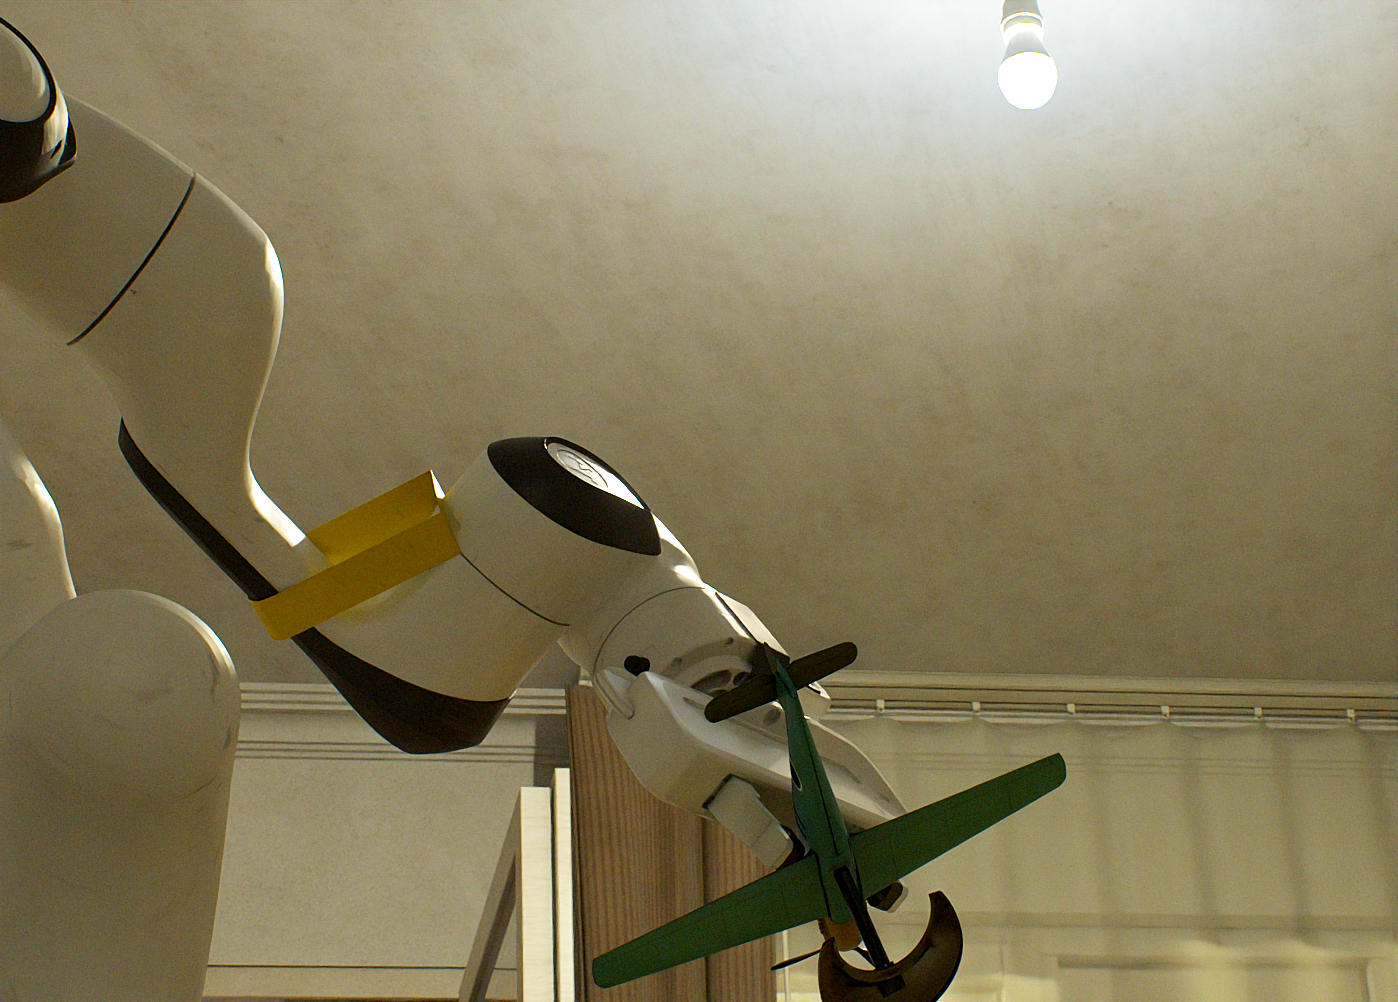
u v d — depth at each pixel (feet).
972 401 14.009
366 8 11.313
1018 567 15.481
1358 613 16.103
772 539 15.109
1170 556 15.443
